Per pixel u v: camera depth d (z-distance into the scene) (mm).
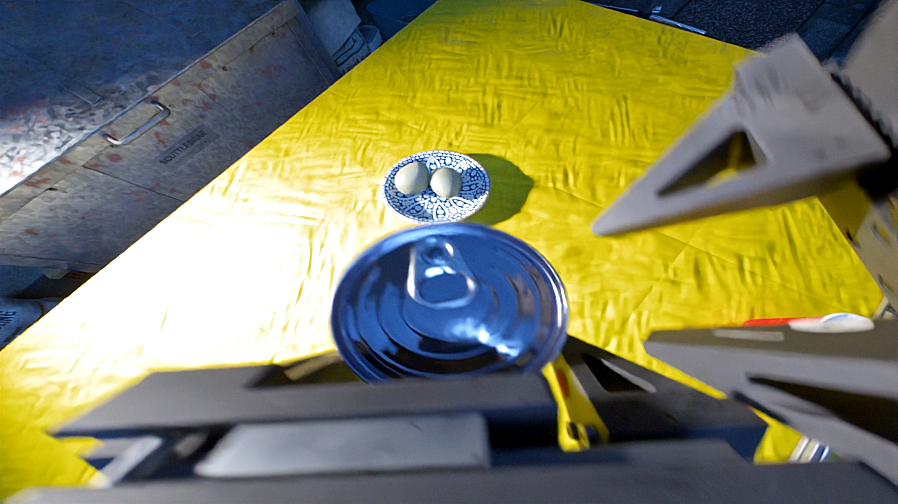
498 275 92
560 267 460
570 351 85
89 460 50
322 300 469
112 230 627
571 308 441
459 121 555
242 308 473
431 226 97
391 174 497
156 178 618
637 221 65
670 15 1528
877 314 407
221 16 540
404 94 583
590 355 82
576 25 608
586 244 468
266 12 545
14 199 475
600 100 549
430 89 582
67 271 1045
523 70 581
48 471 420
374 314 88
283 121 739
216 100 599
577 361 80
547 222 484
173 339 465
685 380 403
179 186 664
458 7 645
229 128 656
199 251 509
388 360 82
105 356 464
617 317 433
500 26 620
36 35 522
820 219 456
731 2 1526
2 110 489
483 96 569
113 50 519
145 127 505
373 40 1174
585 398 68
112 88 503
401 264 94
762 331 57
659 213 62
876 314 408
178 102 555
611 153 514
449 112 562
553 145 526
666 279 444
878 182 54
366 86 595
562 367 86
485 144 536
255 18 541
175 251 512
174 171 635
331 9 940
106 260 661
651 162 504
